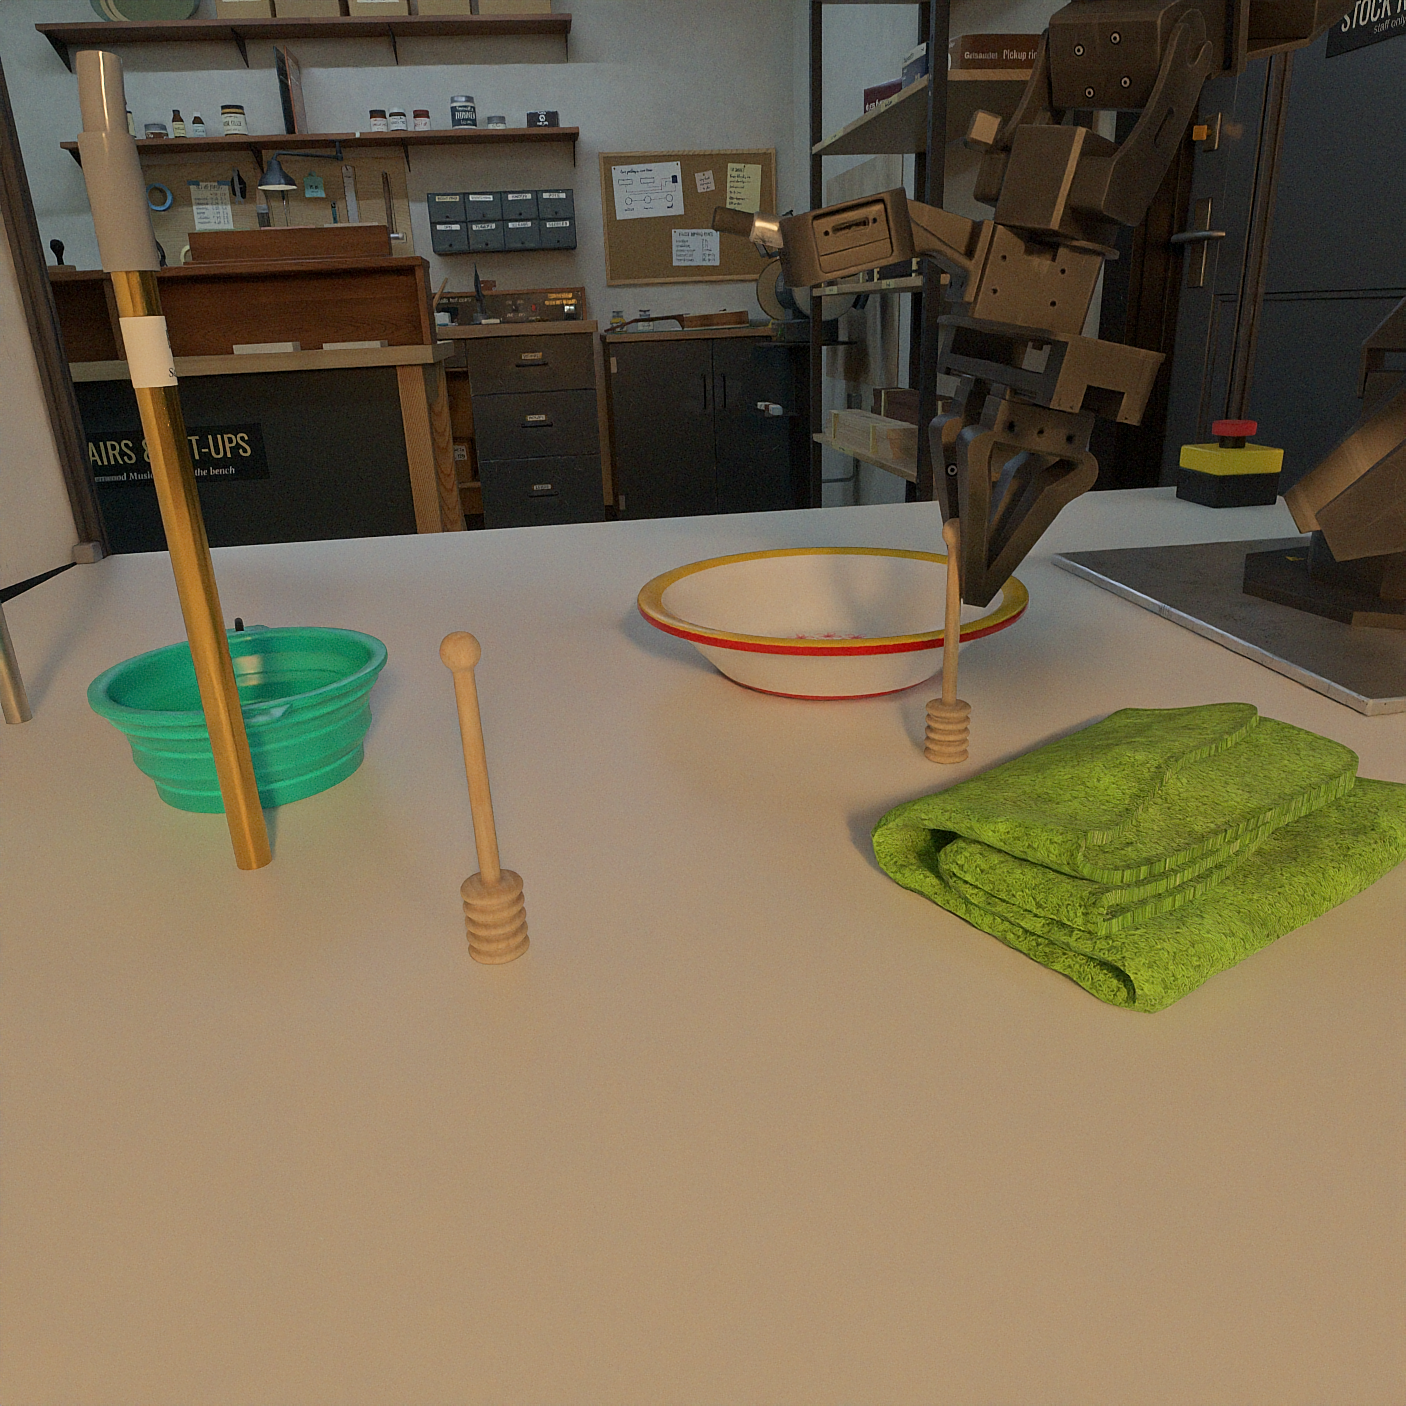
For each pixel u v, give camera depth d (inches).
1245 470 39.49
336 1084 11.30
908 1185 9.69
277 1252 9.24
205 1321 8.60
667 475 176.35
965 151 108.69
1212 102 73.39
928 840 15.24
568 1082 11.20
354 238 92.97
